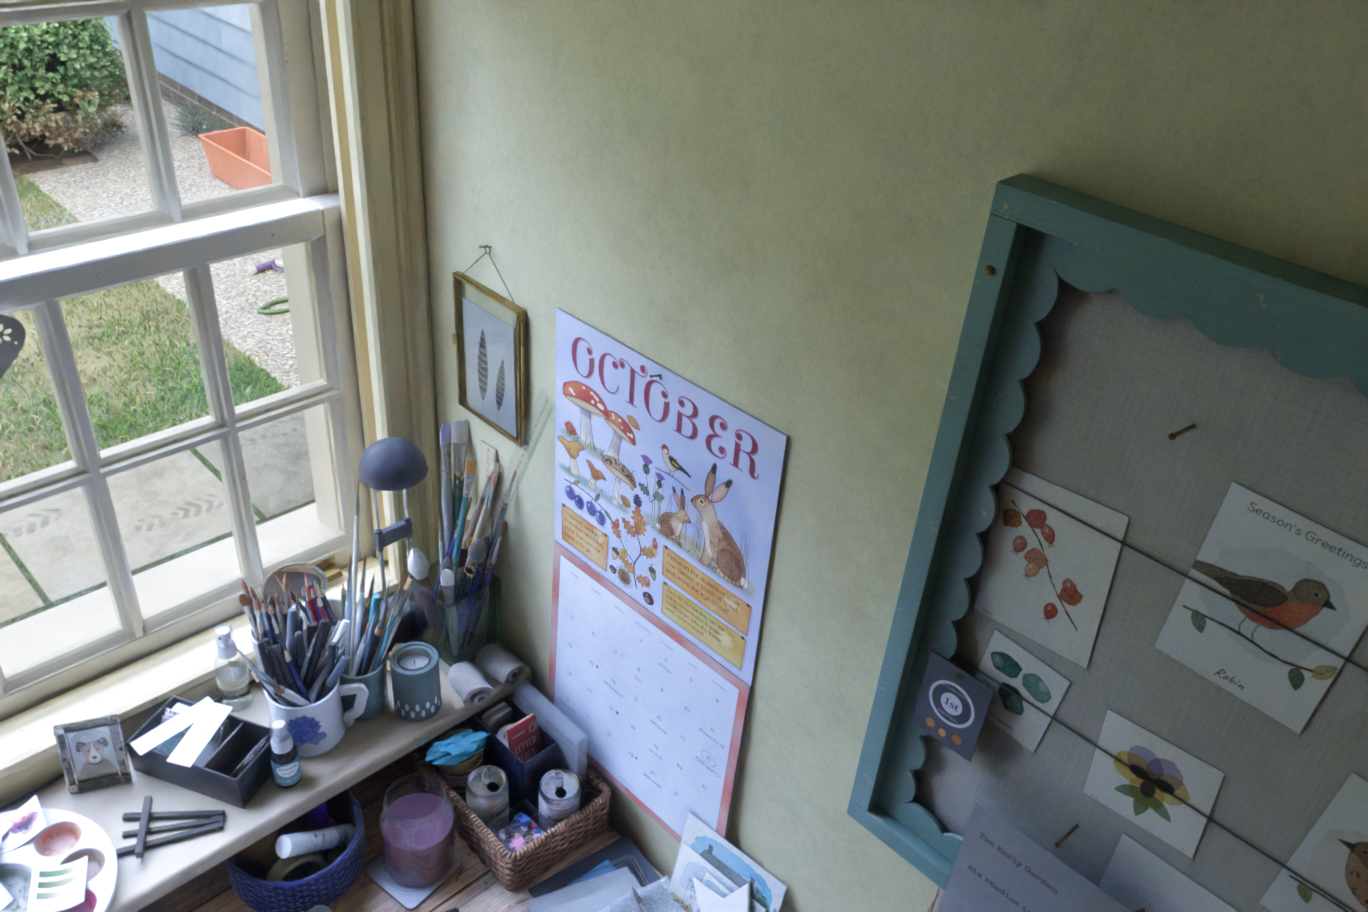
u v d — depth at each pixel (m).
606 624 1.336
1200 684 0.782
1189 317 0.696
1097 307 0.738
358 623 1.417
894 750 1.023
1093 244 0.696
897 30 0.780
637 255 1.067
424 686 1.400
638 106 0.995
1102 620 0.822
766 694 1.164
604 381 1.171
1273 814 0.776
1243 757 0.777
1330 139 0.611
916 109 0.791
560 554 1.360
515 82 1.110
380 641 1.392
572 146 1.080
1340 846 0.747
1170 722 0.811
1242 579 0.730
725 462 1.074
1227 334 0.671
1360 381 0.626
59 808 1.282
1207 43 0.639
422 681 1.394
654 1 0.936
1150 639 0.798
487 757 1.483
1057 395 0.783
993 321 0.771
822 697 1.099
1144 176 0.691
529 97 1.102
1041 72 0.715
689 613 1.209
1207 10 0.632
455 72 1.177
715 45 0.905
